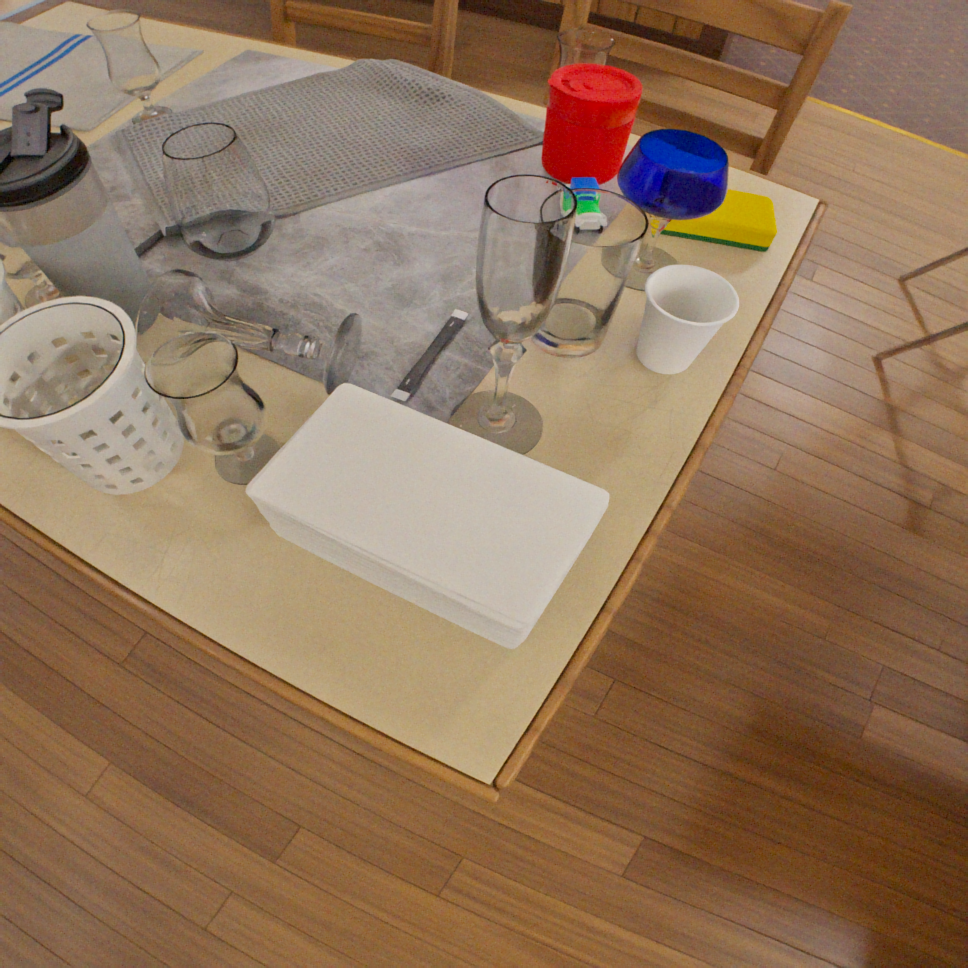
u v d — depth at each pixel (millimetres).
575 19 954
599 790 1080
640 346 558
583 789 1081
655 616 1235
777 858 1024
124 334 400
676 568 1282
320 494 417
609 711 1148
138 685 1128
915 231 1822
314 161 688
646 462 525
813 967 937
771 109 2106
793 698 1164
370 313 586
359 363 559
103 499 491
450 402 543
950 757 1110
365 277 607
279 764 1078
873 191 1905
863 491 1380
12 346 412
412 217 649
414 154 698
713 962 941
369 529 407
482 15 2365
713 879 1008
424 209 656
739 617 1238
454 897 986
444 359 564
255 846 1008
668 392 558
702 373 570
